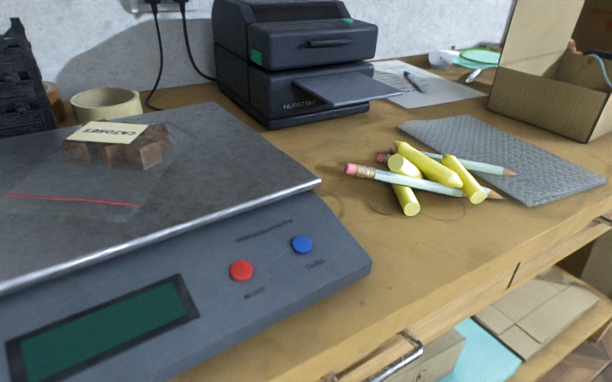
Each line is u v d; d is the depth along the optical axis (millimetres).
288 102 575
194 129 446
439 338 866
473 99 763
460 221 417
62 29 632
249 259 301
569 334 1107
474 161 537
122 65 703
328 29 553
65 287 258
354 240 335
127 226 292
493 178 499
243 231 318
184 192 335
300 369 270
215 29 677
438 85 829
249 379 257
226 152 401
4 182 337
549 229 411
